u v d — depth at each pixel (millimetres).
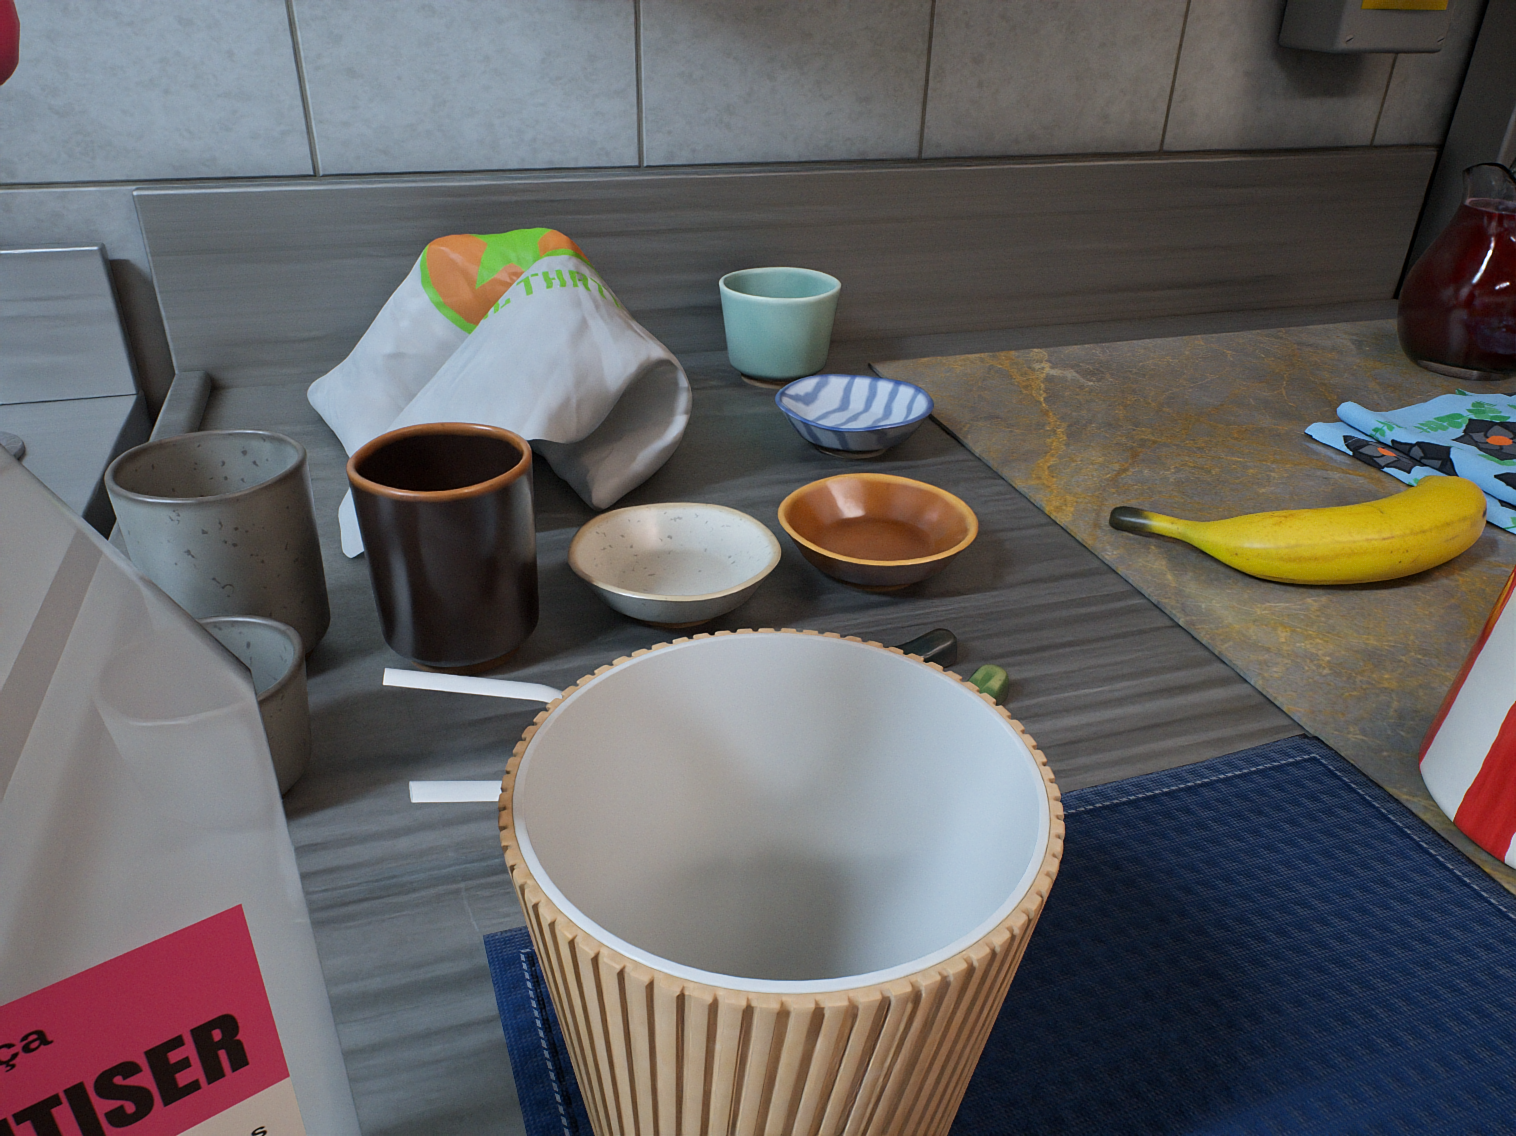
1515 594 341
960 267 809
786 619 469
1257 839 355
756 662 250
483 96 678
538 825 210
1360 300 939
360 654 438
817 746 257
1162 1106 271
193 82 629
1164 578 502
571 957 176
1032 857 189
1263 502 576
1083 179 806
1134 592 497
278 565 396
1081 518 554
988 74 769
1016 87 779
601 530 485
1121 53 791
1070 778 383
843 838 264
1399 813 367
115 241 654
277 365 695
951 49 752
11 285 630
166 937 143
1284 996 301
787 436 646
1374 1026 293
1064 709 418
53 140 621
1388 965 311
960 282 814
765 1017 163
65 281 637
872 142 766
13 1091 139
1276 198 865
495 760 384
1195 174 832
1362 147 892
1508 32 837
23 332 643
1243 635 461
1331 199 881
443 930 317
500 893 330
